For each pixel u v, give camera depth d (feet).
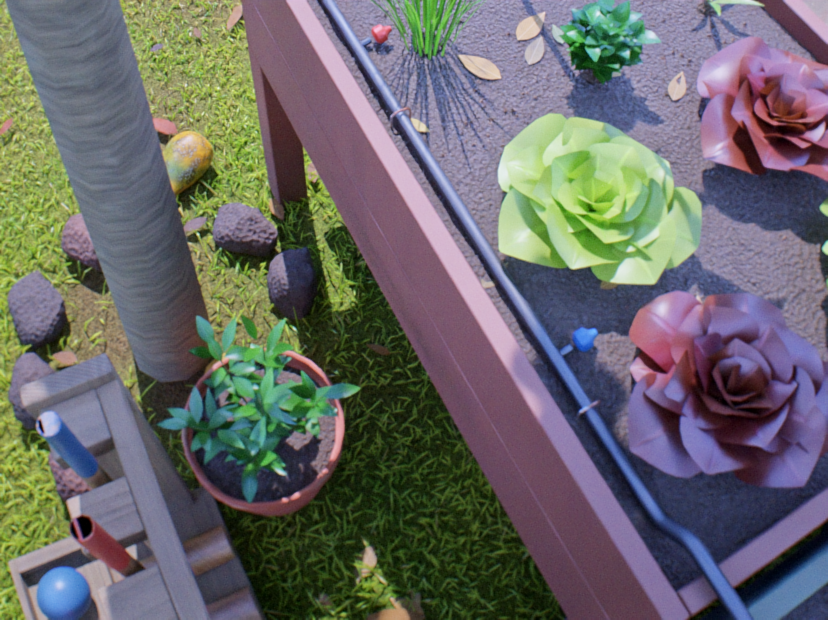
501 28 3.820
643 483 2.544
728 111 3.306
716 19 3.874
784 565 2.864
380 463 4.774
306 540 4.445
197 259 5.574
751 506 2.546
